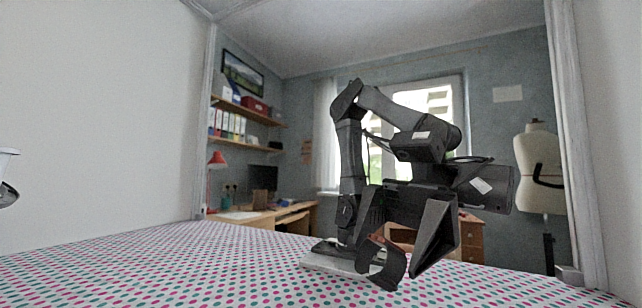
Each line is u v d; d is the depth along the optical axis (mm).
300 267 440
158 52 778
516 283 389
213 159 1368
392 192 330
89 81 607
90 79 609
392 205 323
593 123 388
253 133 2301
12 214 484
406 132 310
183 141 855
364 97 460
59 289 343
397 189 313
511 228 1713
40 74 526
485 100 1884
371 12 1709
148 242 578
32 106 514
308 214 2200
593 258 382
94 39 619
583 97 406
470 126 1909
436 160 283
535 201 1404
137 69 716
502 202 262
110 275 392
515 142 1536
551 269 1412
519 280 401
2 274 388
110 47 652
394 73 2251
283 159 2728
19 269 409
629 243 330
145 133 732
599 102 374
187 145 870
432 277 407
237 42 2105
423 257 227
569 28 426
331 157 2401
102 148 629
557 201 1355
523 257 1663
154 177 754
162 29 793
